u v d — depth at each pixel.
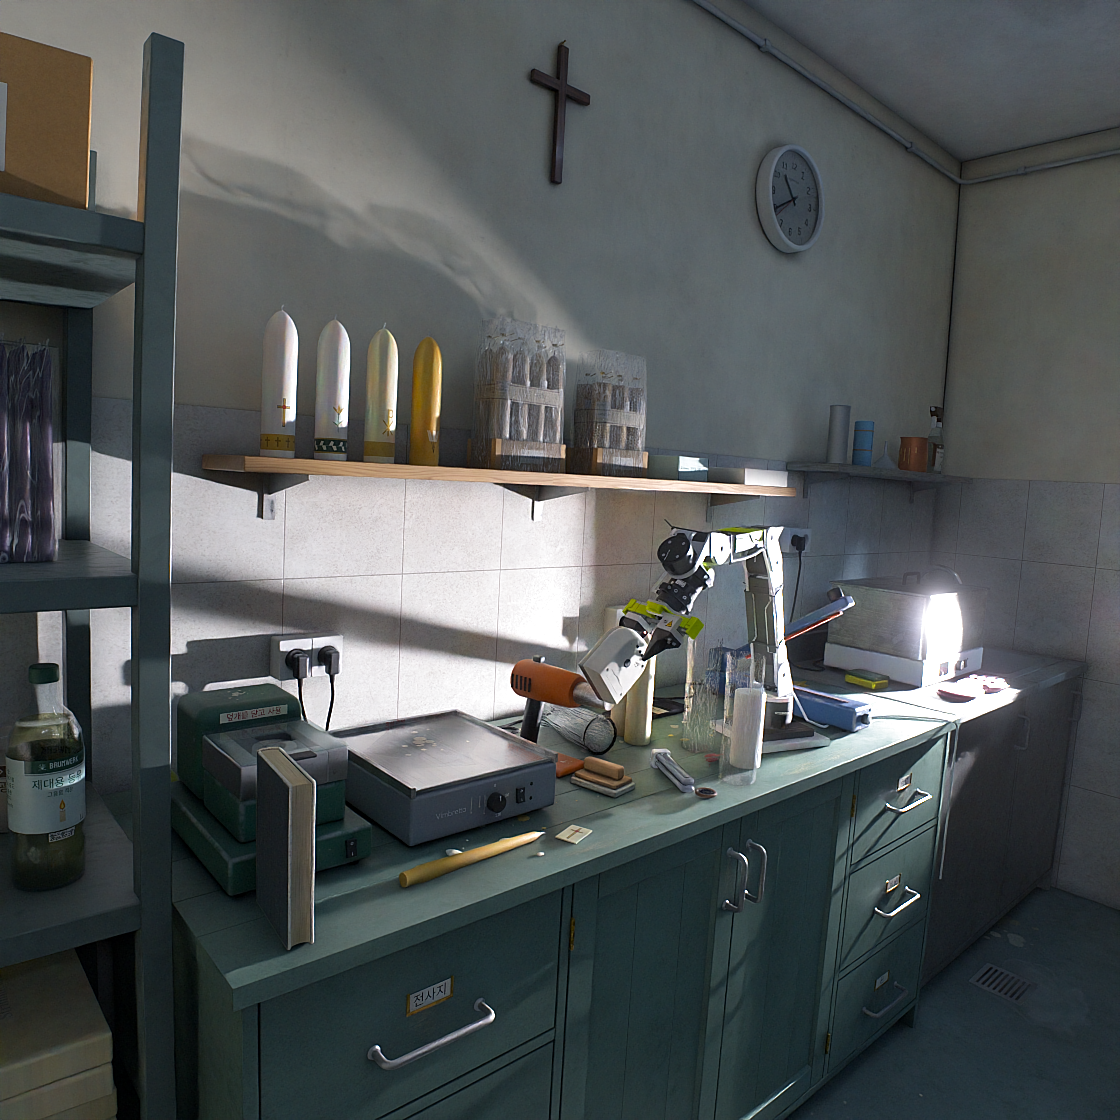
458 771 1.248
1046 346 2.917
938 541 3.234
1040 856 2.778
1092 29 2.153
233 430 1.389
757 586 1.691
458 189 1.639
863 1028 1.895
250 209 1.371
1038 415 2.945
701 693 2.154
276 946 0.909
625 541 2.063
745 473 2.009
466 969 1.056
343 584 1.557
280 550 1.467
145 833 0.903
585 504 1.958
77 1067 0.914
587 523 1.969
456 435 1.693
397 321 1.580
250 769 1.020
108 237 0.821
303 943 0.919
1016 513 3.008
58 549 1.072
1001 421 3.045
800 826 1.605
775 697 1.747
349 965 0.919
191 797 1.161
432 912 1.003
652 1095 1.375
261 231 1.388
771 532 1.632
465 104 1.628
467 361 1.697
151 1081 0.931
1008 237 3.004
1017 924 2.650
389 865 1.118
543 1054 1.170
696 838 1.363
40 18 1.137
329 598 1.541
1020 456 2.996
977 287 3.097
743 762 1.580
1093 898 2.820
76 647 1.214
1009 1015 2.163
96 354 1.239
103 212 1.224
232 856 0.993
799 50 2.355
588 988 1.221
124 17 1.209
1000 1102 1.833
